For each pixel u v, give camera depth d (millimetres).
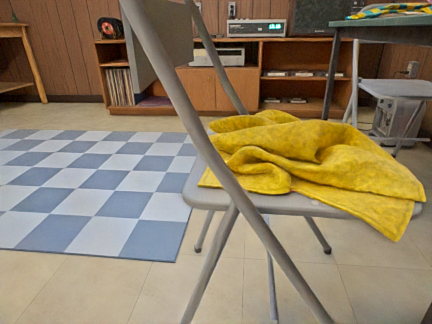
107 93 2346
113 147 1738
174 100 317
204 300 761
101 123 2204
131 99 2370
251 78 2102
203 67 2138
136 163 1527
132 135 1927
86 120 2285
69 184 1329
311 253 914
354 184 421
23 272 855
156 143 1787
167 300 762
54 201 1198
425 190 1252
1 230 1028
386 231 361
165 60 300
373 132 1854
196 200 415
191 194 429
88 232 1013
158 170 1449
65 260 898
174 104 321
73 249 934
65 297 773
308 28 1932
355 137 504
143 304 751
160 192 1256
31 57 2599
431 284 797
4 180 1373
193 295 504
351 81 2054
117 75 2285
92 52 2604
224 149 504
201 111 2320
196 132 333
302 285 426
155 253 915
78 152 1675
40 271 857
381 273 835
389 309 728
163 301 759
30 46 2582
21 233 1011
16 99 2901
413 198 397
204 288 489
